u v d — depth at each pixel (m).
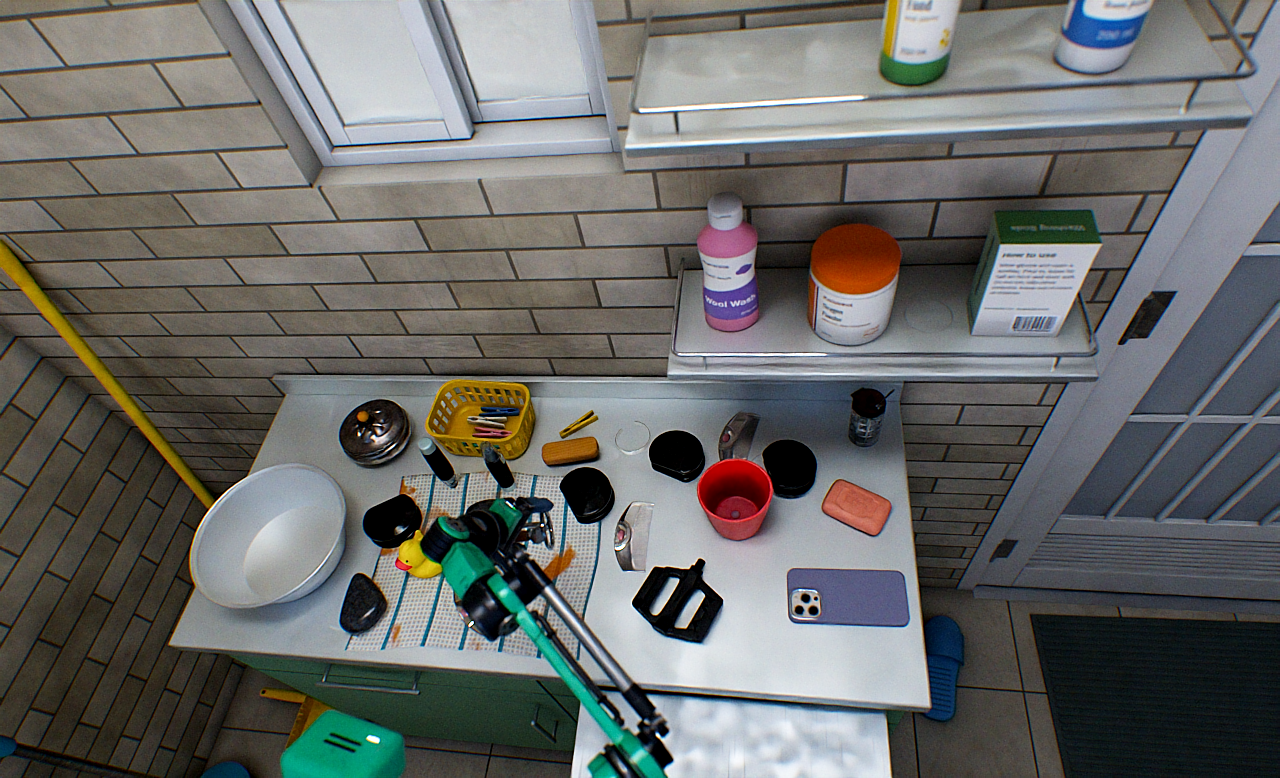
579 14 0.878
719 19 0.769
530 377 1.328
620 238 1.036
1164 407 1.236
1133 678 1.717
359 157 1.030
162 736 1.771
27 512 1.446
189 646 1.172
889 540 1.109
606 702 0.704
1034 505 1.528
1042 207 0.915
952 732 1.710
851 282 0.858
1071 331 0.913
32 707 1.459
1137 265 0.967
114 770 1.516
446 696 1.365
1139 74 0.639
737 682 1.022
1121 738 1.651
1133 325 1.053
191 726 1.859
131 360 1.447
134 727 1.693
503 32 0.916
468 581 0.742
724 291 0.928
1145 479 1.420
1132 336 1.090
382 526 1.203
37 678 1.469
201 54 0.872
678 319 0.976
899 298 0.982
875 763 0.999
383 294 1.195
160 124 0.963
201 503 1.885
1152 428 1.287
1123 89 0.631
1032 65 0.668
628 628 1.088
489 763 1.813
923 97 0.616
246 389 1.488
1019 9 0.722
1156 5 0.694
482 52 0.941
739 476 1.144
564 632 1.095
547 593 0.712
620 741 0.686
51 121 0.980
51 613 1.496
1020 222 0.821
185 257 1.175
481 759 1.821
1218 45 0.734
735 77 0.723
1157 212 0.902
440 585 1.169
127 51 0.880
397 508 1.219
